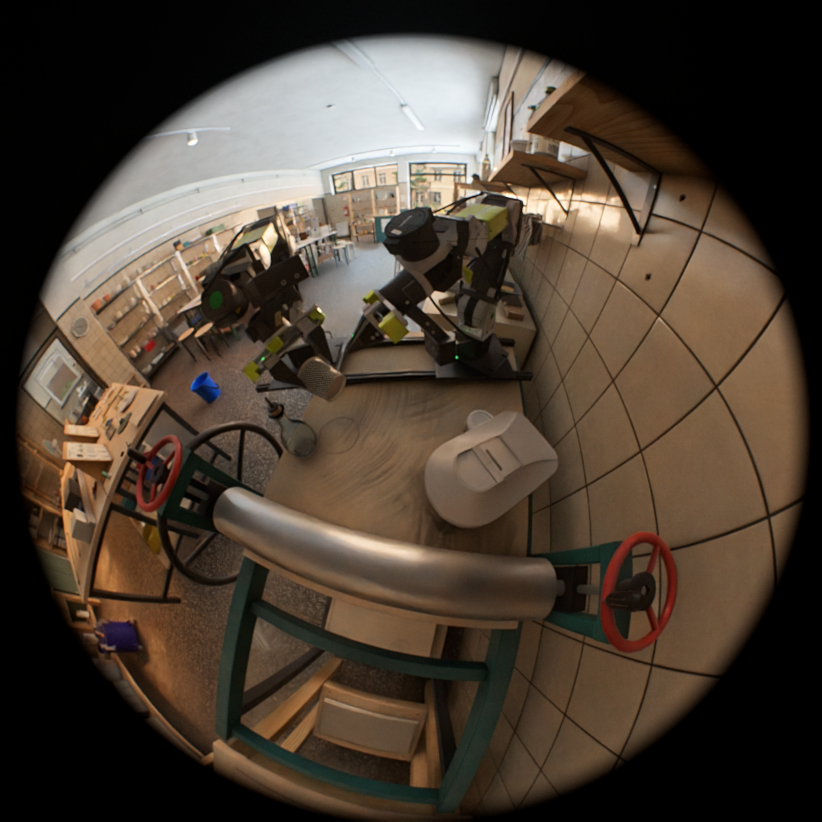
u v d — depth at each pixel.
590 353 0.375
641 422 0.225
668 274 0.131
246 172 2.183
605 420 0.319
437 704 0.368
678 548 0.115
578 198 0.286
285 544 0.224
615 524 0.242
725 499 0.070
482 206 0.246
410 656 0.277
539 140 0.192
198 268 2.645
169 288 2.184
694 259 0.077
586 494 0.342
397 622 0.657
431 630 0.635
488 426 0.246
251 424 0.447
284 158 2.295
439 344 0.329
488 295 0.388
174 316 2.507
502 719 0.216
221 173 1.583
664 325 0.165
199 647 0.579
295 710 0.278
